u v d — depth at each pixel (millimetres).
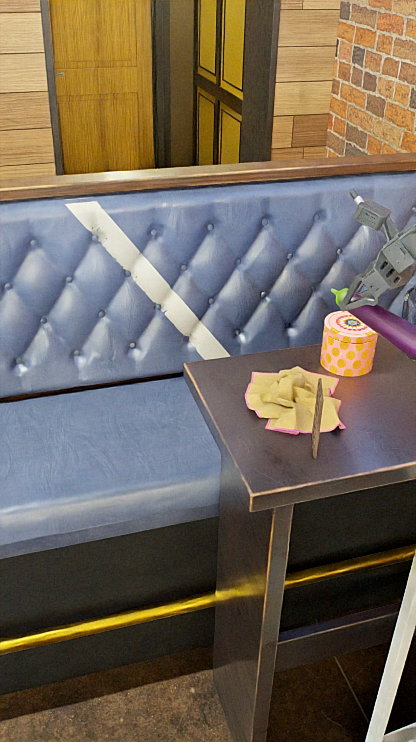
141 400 1861
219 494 1636
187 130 4885
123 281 1806
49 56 2641
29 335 1777
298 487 1139
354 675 2002
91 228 1707
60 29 4389
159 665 2018
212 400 1338
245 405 1326
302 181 1854
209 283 1861
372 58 2689
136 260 1785
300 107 3043
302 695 1946
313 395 1325
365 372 1425
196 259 1829
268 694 1554
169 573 1858
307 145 3146
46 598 1774
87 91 4626
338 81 2974
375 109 2722
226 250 1844
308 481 1147
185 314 1873
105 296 1792
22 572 1703
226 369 1433
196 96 4710
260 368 1438
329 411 1284
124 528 1605
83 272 1752
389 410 1321
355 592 2152
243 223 1811
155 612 1797
